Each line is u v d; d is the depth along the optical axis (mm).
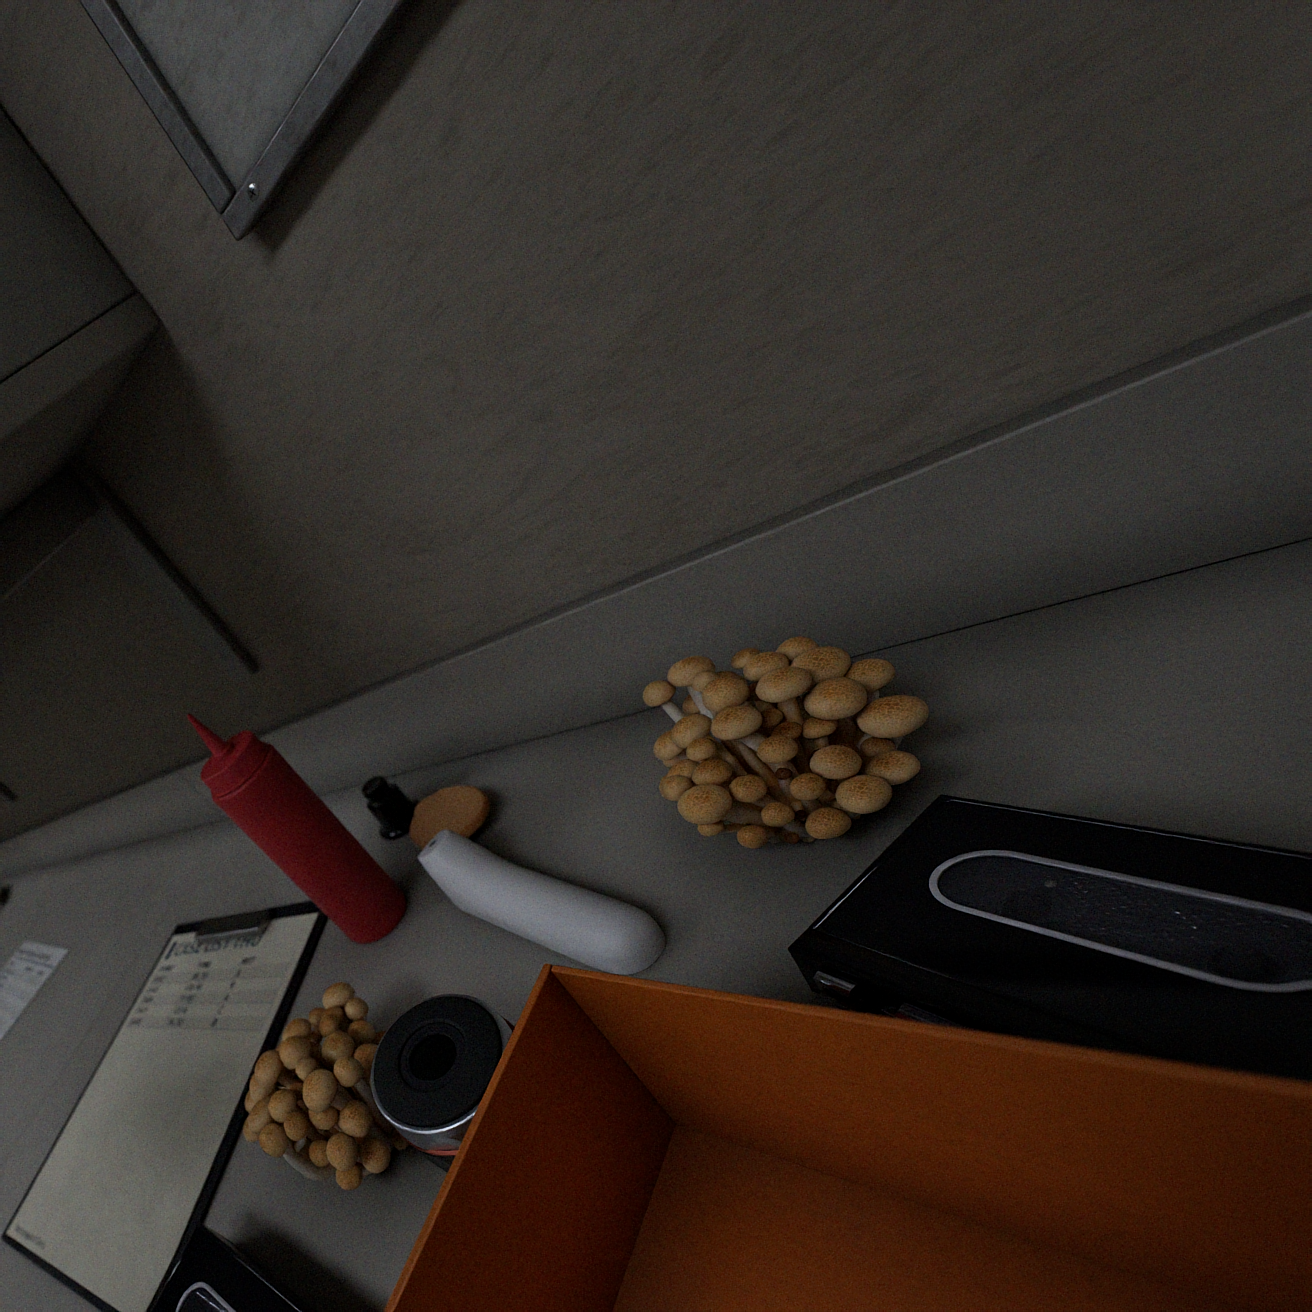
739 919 299
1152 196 220
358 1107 307
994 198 235
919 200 243
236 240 359
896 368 276
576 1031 225
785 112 242
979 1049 137
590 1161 228
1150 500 259
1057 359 254
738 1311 210
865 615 334
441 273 326
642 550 376
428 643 496
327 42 277
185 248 374
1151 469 253
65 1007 769
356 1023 348
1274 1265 137
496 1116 203
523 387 345
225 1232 380
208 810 827
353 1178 314
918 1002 212
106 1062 602
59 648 745
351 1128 304
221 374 418
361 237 331
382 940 460
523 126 276
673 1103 243
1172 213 220
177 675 676
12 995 926
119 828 1009
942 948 215
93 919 914
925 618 323
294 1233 348
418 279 333
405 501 422
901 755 261
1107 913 203
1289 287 220
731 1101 216
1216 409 236
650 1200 246
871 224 252
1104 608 281
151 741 800
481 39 264
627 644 405
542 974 219
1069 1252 174
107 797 957
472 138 286
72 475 524
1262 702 226
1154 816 225
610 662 420
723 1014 180
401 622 493
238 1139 424
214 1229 387
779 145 248
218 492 486
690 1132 252
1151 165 216
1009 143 225
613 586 393
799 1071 180
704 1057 204
